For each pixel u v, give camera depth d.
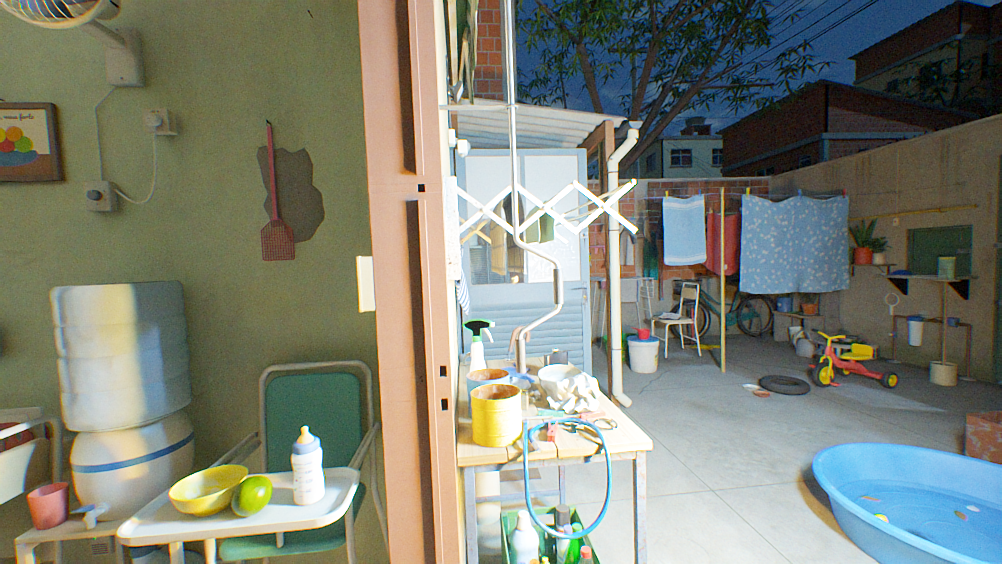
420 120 0.832
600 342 5.763
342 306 1.326
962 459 1.930
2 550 1.262
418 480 0.886
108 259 1.246
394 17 0.825
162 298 1.090
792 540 1.725
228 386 1.304
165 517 0.823
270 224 1.289
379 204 0.843
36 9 0.989
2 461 1.000
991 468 1.857
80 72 1.208
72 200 1.226
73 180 1.223
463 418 1.169
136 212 1.247
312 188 1.293
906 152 4.161
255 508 0.799
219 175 1.266
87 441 1.025
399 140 0.840
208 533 0.759
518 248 1.183
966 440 2.134
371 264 0.846
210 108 1.252
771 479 2.187
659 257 5.861
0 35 1.182
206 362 1.293
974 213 3.634
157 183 1.248
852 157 4.725
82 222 1.233
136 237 1.251
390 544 0.888
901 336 4.286
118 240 1.246
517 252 1.200
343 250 1.317
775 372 4.077
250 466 1.325
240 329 1.299
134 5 1.213
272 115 1.271
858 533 1.645
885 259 4.415
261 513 0.824
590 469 2.360
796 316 5.094
